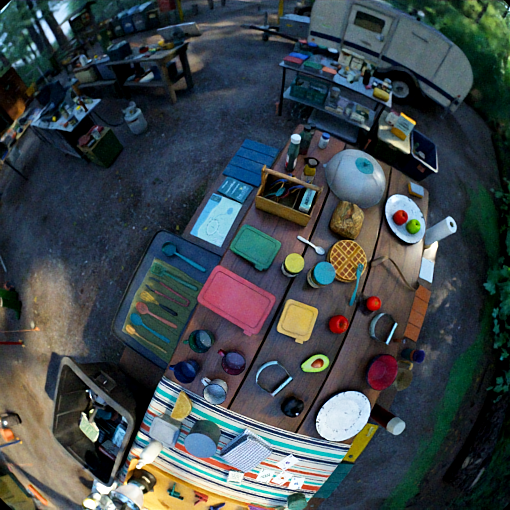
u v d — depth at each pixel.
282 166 1.010
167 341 1.053
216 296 0.754
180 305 1.114
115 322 1.076
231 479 0.591
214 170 2.061
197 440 0.568
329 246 0.899
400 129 1.758
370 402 0.711
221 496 0.557
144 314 1.095
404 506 0.884
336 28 1.926
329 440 0.643
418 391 1.451
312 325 0.761
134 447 0.627
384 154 2.070
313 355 0.754
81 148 1.785
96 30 2.312
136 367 1.022
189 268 1.171
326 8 1.628
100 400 0.750
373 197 0.894
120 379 0.897
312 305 0.833
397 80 2.171
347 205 0.864
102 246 1.841
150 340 1.056
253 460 0.592
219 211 1.280
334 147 1.055
